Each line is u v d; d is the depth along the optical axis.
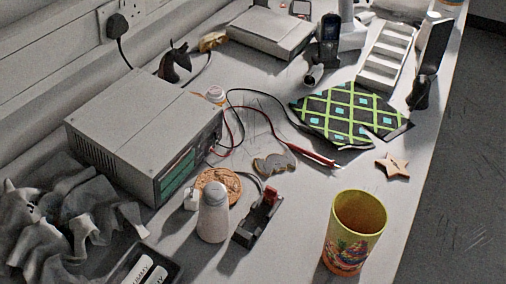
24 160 0.842
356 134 0.840
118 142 0.750
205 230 0.646
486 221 1.497
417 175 0.738
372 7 1.324
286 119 0.904
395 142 0.816
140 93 0.870
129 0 0.923
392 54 1.068
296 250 0.635
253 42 1.140
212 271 0.617
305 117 0.898
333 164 0.769
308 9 1.307
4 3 0.741
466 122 1.990
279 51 1.088
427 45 0.937
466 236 1.456
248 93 0.991
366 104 0.918
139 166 0.698
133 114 0.814
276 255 0.631
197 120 0.789
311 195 0.725
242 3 1.403
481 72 2.331
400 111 0.894
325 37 1.031
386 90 0.953
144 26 1.008
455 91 2.207
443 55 0.974
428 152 0.783
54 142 0.884
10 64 0.728
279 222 0.683
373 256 0.611
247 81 1.032
